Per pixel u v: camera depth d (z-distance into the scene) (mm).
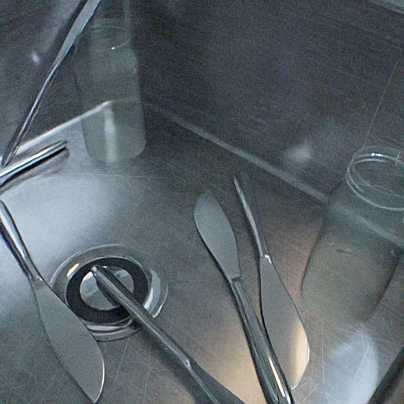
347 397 287
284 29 327
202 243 358
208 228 362
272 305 320
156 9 391
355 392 289
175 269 340
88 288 320
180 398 279
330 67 324
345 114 340
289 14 317
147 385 282
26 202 373
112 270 331
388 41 284
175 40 400
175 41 401
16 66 368
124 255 343
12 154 390
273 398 275
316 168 389
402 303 336
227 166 419
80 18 376
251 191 386
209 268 343
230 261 340
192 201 387
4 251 339
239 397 282
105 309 311
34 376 279
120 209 375
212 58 387
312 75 337
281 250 359
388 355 308
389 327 322
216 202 378
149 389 281
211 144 439
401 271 356
